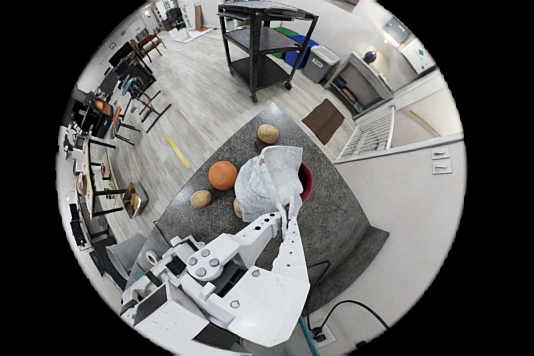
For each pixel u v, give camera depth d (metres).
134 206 0.958
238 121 1.202
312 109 1.286
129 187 0.886
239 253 0.059
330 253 0.278
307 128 1.261
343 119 1.321
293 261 0.053
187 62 1.200
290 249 0.062
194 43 1.240
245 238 0.075
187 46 1.224
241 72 1.044
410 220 0.142
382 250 0.184
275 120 0.287
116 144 1.004
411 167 0.232
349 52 0.663
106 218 0.839
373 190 0.423
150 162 1.084
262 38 0.588
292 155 0.178
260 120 0.284
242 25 0.977
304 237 0.275
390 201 0.285
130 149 1.049
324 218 0.282
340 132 1.303
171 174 1.107
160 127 1.119
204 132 1.166
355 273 0.198
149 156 1.086
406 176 0.249
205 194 0.227
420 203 0.126
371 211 0.357
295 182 0.188
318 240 0.278
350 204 0.292
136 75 0.666
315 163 0.289
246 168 0.192
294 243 0.067
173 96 1.154
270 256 0.265
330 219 0.284
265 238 0.086
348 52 0.674
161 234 0.238
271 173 0.173
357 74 0.866
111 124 0.981
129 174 1.029
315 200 0.283
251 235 0.078
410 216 0.150
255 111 1.224
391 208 0.261
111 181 0.776
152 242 0.233
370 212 0.359
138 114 1.084
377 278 0.118
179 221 0.251
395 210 0.235
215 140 1.171
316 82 1.300
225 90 1.214
